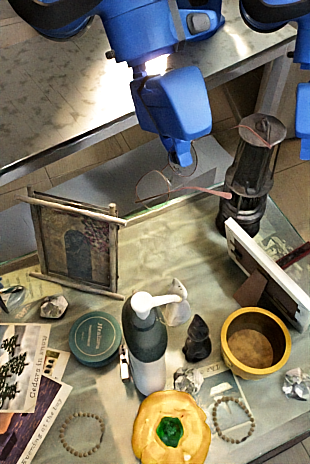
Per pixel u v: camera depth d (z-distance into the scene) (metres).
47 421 0.701
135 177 1.572
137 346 0.556
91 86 1.089
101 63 1.137
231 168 0.793
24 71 1.119
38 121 1.024
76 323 0.750
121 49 0.523
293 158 2.045
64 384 0.731
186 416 0.647
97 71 1.120
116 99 1.064
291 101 1.859
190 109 0.490
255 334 0.768
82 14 0.496
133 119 1.068
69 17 0.492
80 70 1.122
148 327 0.550
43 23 0.494
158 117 0.566
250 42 1.179
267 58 1.199
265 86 1.765
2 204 1.911
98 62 1.139
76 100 1.062
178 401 0.656
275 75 1.301
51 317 0.784
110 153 2.071
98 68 1.126
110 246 0.722
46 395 0.722
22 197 0.697
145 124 0.638
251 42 1.179
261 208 0.811
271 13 0.647
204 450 0.626
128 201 1.514
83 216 0.683
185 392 0.677
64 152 1.017
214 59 1.143
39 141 0.989
